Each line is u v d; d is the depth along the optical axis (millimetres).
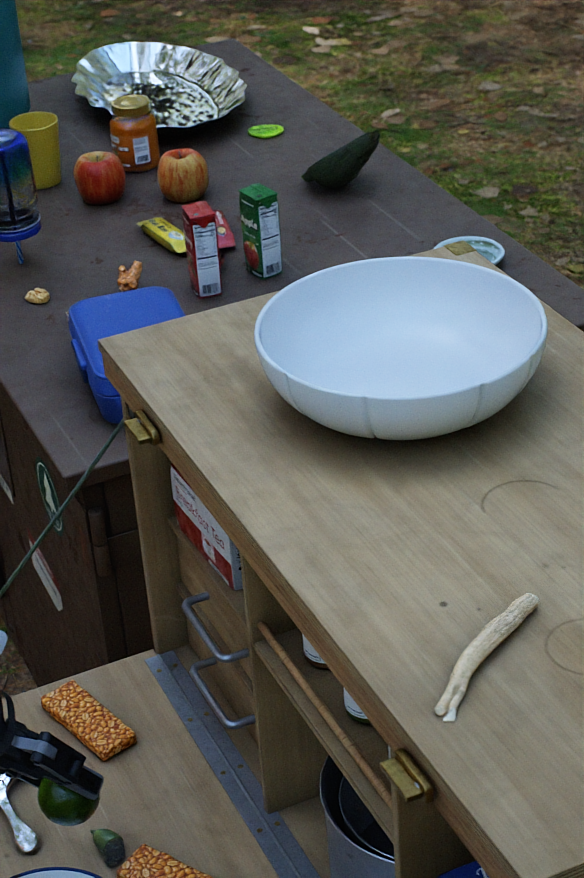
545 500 1391
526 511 1379
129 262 2369
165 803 1682
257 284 2289
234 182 2577
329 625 1271
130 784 1707
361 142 2467
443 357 1576
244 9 5914
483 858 1107
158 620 1855
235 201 2519
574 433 1473
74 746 1759
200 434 1508
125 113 2580
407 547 1348
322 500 1410
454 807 1129
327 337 1600
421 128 4918
